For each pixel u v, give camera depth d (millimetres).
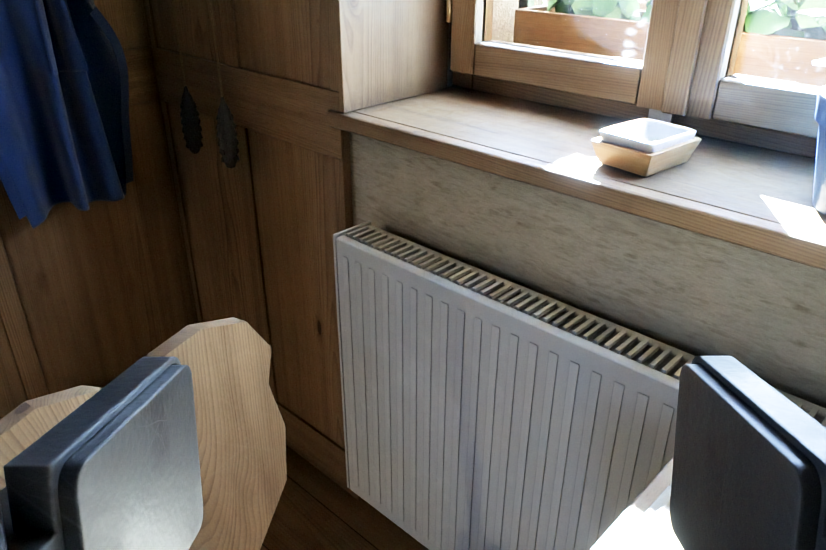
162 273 1855
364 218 1320
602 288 992
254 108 1413
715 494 97
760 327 849
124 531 88
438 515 1278
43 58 1362
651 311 949
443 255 1147
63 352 1723
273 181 1468
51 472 75
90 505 79
